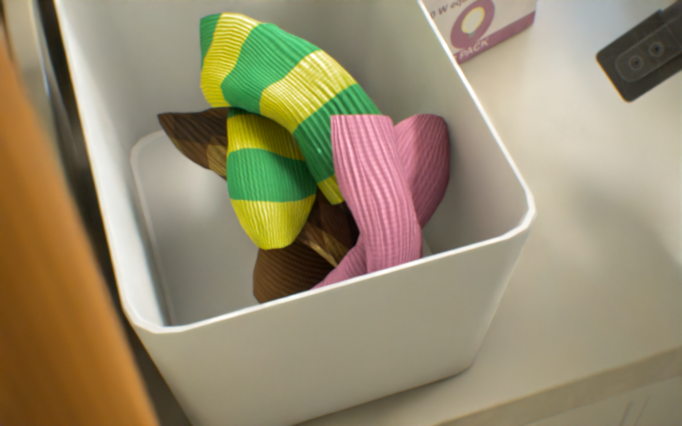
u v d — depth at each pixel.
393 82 0.600
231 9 0.614
